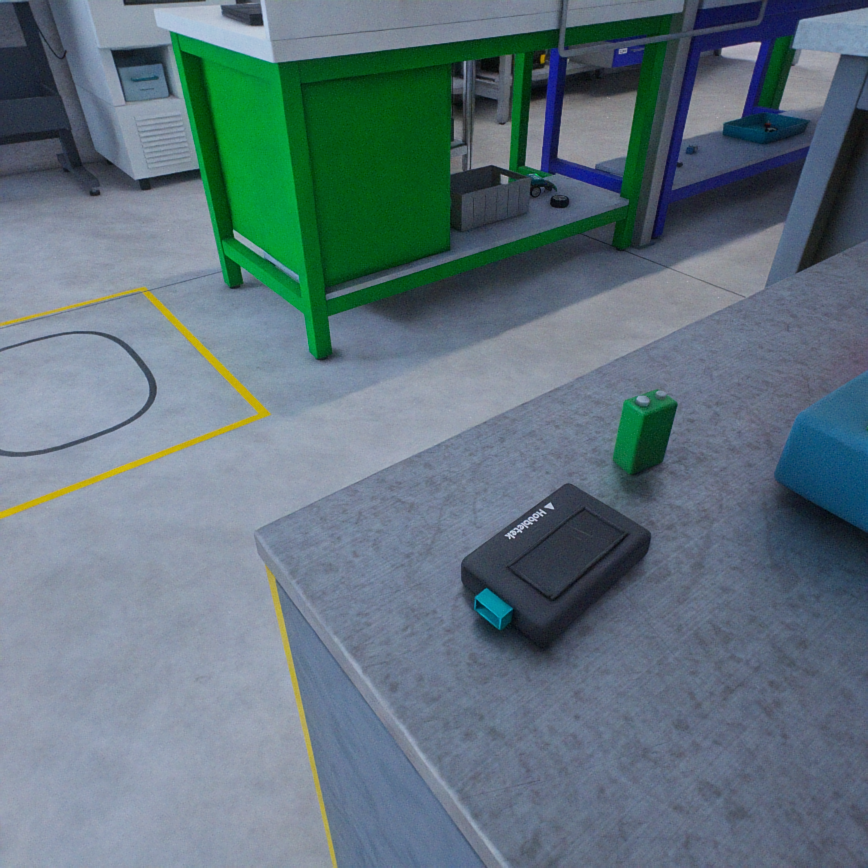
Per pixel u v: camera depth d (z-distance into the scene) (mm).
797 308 567
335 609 322
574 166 2847
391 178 1837
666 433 391
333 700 357
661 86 2298
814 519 370
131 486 1521
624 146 3748
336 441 1649
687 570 341
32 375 1891
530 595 306
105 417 1732
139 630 1214
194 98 1968
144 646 1188
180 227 2793
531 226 2250
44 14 3131
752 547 353
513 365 1928
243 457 1601
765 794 255
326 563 345
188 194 3123
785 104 4493
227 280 2307
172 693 1116
